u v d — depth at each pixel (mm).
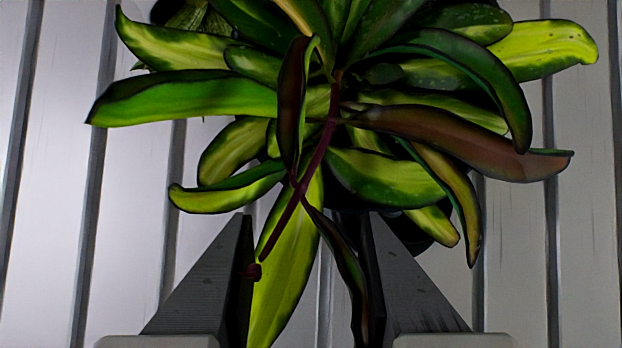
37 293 290
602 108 333
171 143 310
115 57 315
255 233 316
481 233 136
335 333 299
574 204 322
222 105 110
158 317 82
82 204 299
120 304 293
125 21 134
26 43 313
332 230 107
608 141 330
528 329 308
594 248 319
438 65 159
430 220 155
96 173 314
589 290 314
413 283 90
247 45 150
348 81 166
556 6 342
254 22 139
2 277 301
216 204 117
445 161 137
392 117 130
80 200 300
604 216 322
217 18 278
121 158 305
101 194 301
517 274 313
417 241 253
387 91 155
